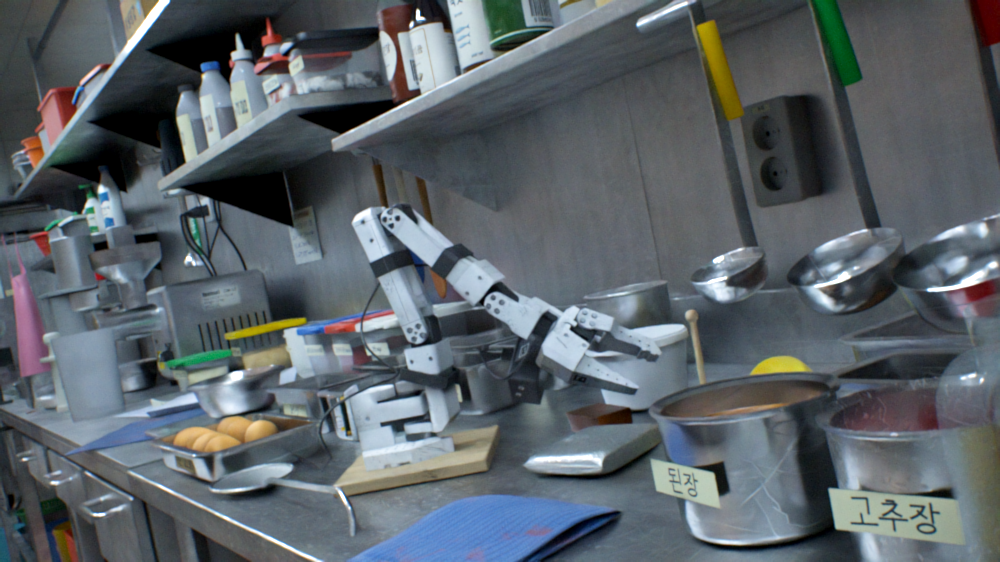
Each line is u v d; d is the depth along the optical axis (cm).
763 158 113.4
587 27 99.0
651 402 106.3
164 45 236.8
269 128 174.6
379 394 100.6
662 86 130.2
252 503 100.7
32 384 276.7
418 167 161.7
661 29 105.3
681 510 64.1
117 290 288.1
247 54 201.1
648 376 105.7
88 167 388.3
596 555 64.7
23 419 253.6
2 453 353.4
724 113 80.5
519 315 95.8
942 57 96.9
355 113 172.2
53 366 251.9
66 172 404.9
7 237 618.6
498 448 103.5
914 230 103.0
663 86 130.1
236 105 200.8
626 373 106.1
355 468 101.2
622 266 144.1
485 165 168.5
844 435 50.3
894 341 84.4
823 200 112.0
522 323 95.8
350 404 100.6
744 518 59.8
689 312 96.2
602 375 94.7
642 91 133.6
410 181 194.0
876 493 49.7
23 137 694.2
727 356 127.3
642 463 85.7
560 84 131.3
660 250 136.6
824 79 108.8
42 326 522.5
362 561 70.8
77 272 286.7
